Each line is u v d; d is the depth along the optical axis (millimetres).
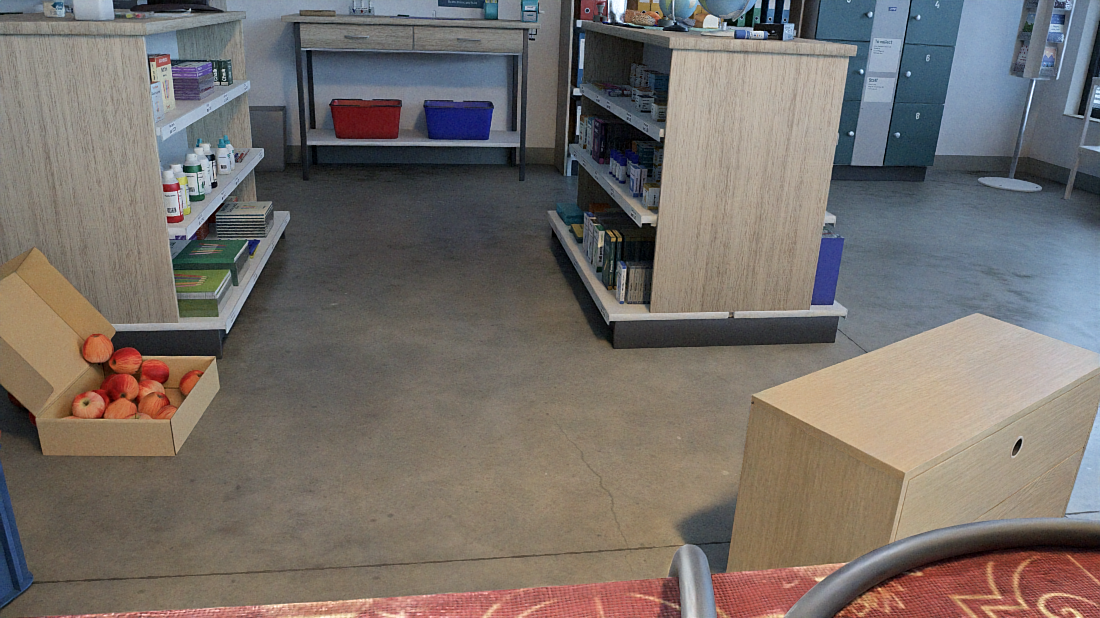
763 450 1424
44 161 2136
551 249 3591
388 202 4267
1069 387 1521
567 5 4821
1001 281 3430
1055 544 147
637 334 2596
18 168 2131
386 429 2071
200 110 2567
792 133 2433
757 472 1445
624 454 2004
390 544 1641
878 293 3216
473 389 2300
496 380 2359
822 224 2556
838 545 1326
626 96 3156
